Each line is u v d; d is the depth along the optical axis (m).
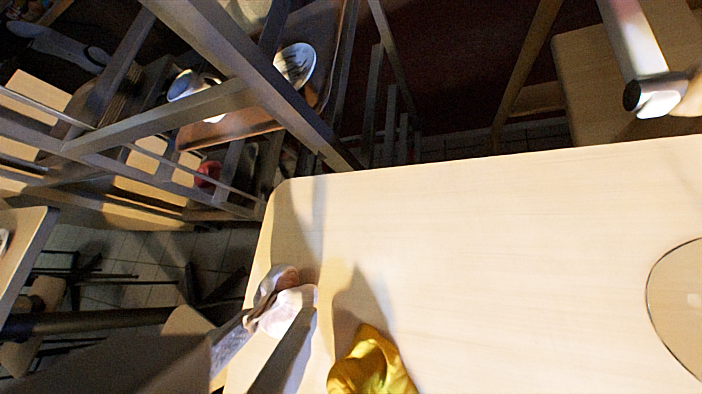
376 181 0.227
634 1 0.173
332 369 0.160
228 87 0.236
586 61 0.368
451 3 1.298
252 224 1.326
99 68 1.713
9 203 1.062
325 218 0.236
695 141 0.145
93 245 2.006
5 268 0.559
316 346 0.196
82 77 2.736
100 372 0.053
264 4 1.005
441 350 0.161
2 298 0.515
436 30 1.273
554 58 0.400
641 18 0.167
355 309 0.193
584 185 0.160
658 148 0.151
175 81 0.489
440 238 0.186
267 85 0.216
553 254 0.154
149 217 1.170
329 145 0.306
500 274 0.162
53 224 0.588
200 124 0.562
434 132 1.067
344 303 0.199
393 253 0.197
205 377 0.068
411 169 0.216
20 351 0.982
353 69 1.433
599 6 0.195
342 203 0.234
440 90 1.131
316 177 0.259
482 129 0.981
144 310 1.000
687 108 0.155
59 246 2.289
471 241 0.176
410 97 0.785
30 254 0.553
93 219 1.294
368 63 1.398
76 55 1.593
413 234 0.195
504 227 0.171
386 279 0.192
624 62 0.169
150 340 0.067
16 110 0.824
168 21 0.211
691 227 0.133
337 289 0.205
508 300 0.156
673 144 0.149
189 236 1.516
